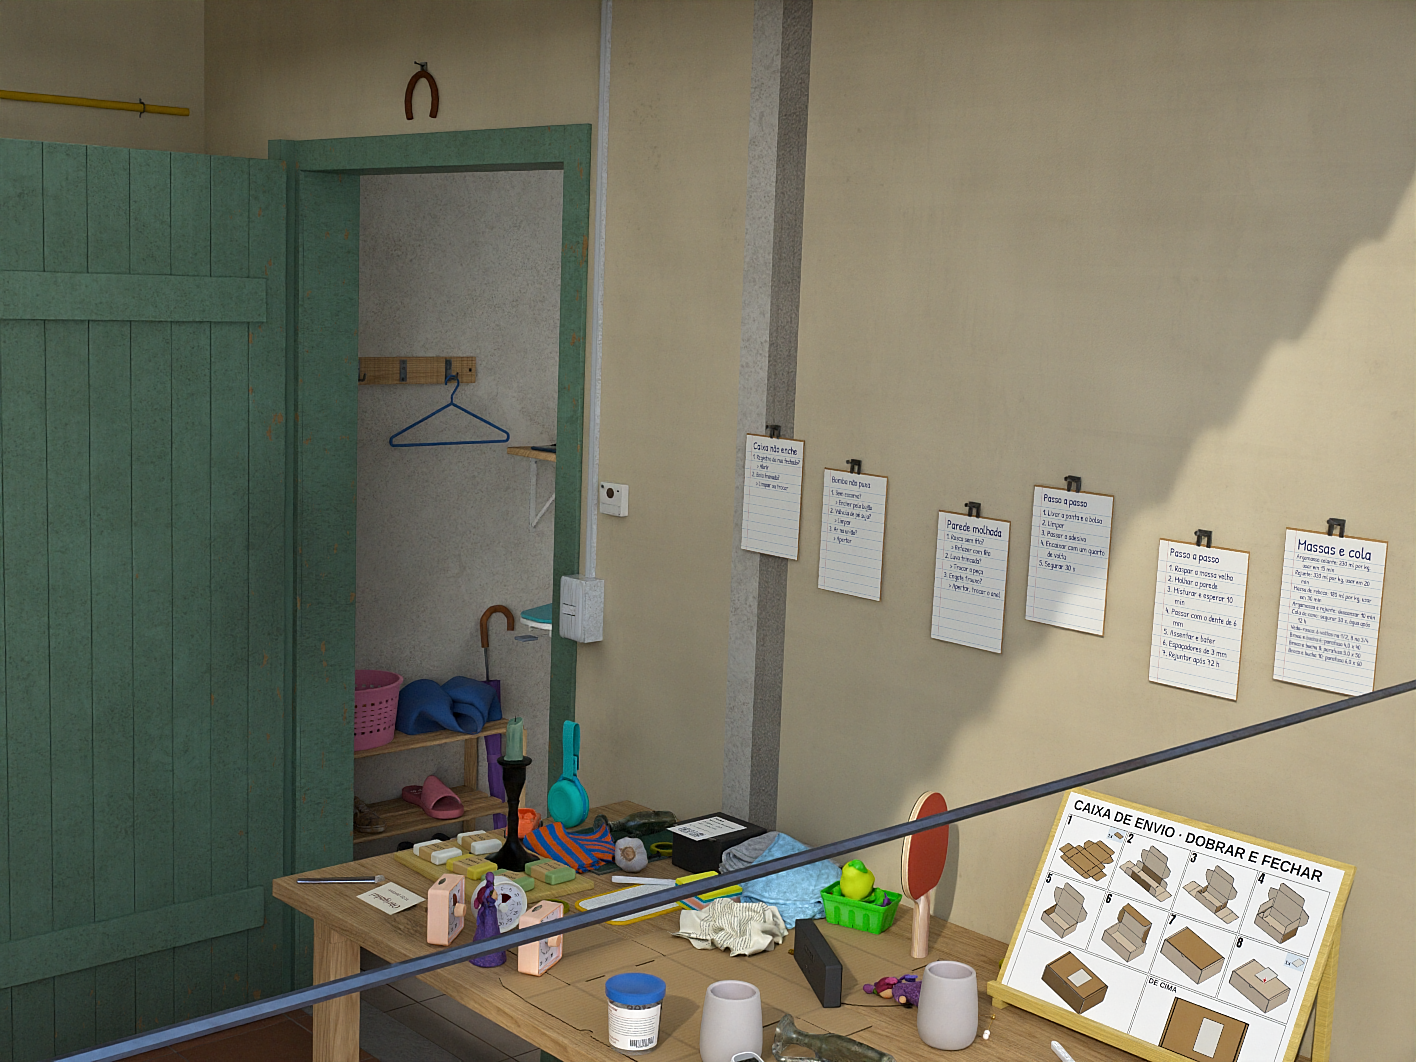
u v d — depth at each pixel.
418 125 3.751
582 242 3.348
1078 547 2.559
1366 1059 2.286
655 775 3.311
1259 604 2.357
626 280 3.279
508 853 2.920
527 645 5.369
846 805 2.948
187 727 4.071
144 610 3.963
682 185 3.148
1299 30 2.261
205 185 3.932
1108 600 2.534
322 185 4.147
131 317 3.839
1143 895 2.391
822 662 2.967
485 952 0.423
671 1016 2.380
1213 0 2.349
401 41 3.777
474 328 5.090
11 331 3.684
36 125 4.175
